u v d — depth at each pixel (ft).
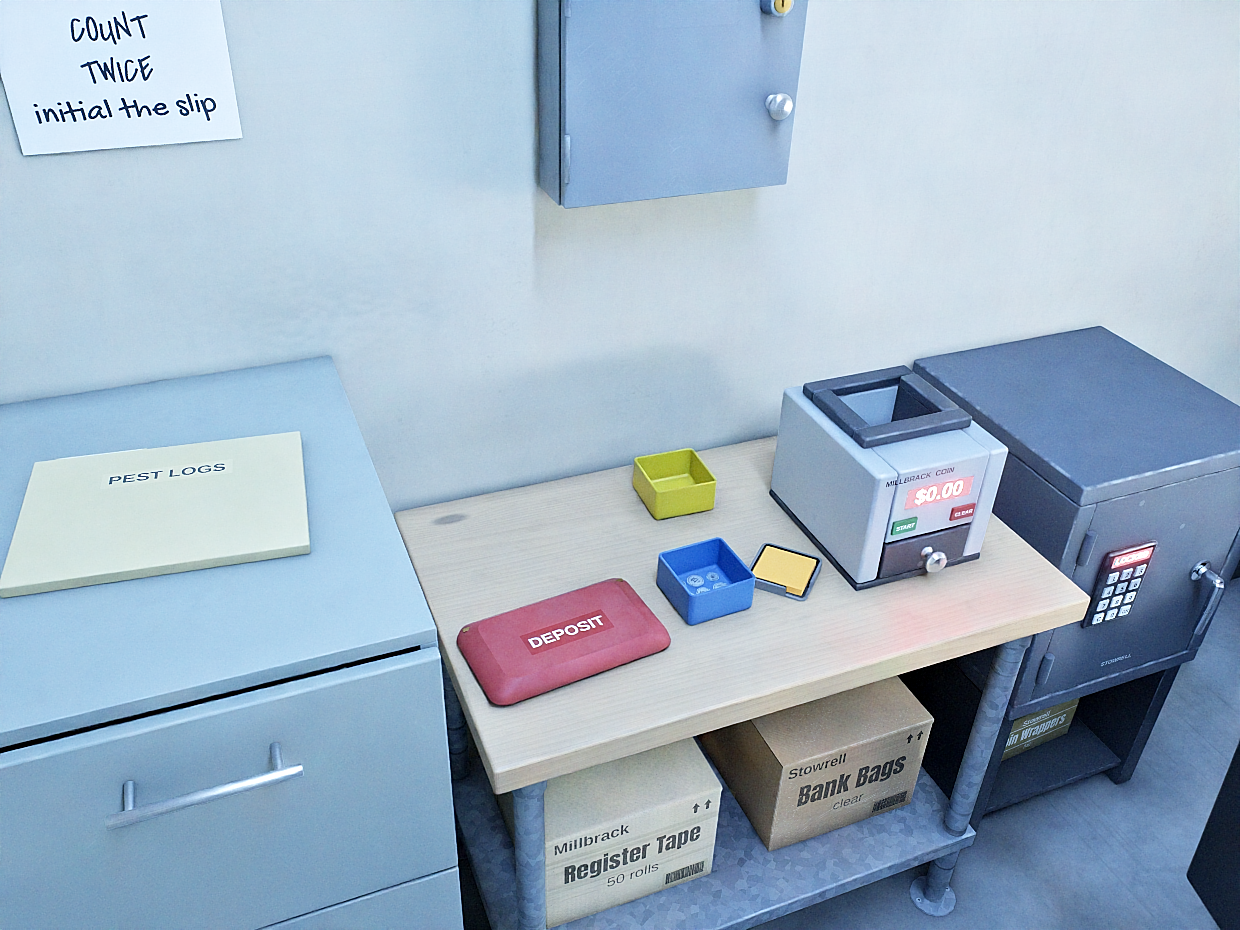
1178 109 6.113
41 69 3.868
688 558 5.036
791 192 5.401
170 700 3.146
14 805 3.049
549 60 4.416
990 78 5.501
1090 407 5.916
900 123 5.435
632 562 5.166
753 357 5.873
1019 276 6.328
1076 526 5.374
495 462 5.579
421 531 5.318
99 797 3.151
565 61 4.268
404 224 4.712
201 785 3.278
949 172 5.720
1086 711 7.419
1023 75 5.571
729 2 4.397
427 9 4.279
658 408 5.806
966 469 4.870
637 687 4.470
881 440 4.864
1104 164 6.118
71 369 4.488
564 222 5.005
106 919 3.421
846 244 5.709
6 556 3.621
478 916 6.309
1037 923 6.388
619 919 5.598
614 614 4.700
